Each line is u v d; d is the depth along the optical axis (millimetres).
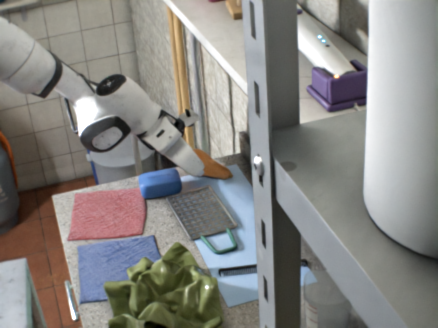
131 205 1616
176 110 2561
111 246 1489
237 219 1541
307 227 384
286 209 413
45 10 2943
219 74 1872
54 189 3340
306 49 941
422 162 301
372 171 340
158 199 1633
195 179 1692
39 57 1366
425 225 316
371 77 321
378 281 314
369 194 350
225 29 1156
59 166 3344
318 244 373
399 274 317
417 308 296
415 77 285
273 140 431
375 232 345
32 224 3103
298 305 532
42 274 2797
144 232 1528
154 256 1450
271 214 436
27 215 3167
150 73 2923
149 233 1523
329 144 422
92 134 1493
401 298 303
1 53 1312
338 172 394
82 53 3097
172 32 2126
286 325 539
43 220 3124
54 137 3260
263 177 435
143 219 1566
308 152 415
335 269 356
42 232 3046
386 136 316
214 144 2112
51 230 3054
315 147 420
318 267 1384
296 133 436
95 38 3081
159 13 2458
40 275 2792
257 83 403
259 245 481
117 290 1271
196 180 1688
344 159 406
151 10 2589
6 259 2895
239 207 1579
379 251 332
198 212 1565
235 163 1744
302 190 382
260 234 472
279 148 422
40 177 3341
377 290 310
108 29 3079
